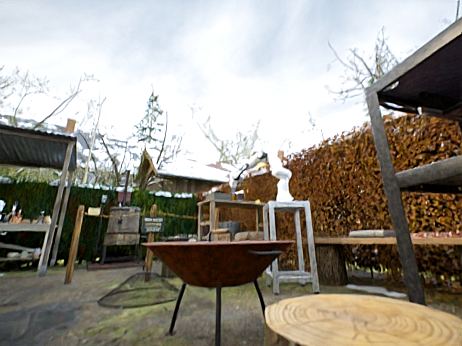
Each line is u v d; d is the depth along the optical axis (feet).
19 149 13.175
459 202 6.290
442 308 5.069
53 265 14.070
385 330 1.097
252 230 13.738
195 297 6.358
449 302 5.470
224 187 17.945
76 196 16.165
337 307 1.466
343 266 7.687
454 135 6.641
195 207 20.948
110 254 17.169
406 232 2.438
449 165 2.108
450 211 6.488
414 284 2.323
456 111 3.014
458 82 2.968
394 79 2.712
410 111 3.320
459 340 0.982
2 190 14.251
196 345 3.486
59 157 14.424
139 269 12.603
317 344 0.965
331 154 10.808
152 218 9.382
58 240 14.516
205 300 6.031
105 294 6.877
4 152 13.432
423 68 2.710
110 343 3.566
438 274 7.071
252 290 7.020
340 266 7.637
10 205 14.237
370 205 8.386
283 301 1.624
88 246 16.300
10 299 6.454
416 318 1.250
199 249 2.872
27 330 4.176
